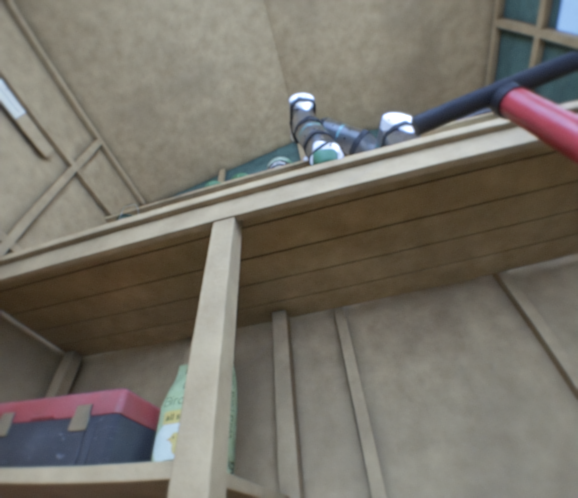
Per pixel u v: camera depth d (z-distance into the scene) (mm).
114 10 1382
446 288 1004
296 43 1706
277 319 995
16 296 898
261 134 2042
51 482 350
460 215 770
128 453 557
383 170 619
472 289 973
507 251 878
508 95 325
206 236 773
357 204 729
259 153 2119
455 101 368
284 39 1705
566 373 701
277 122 2031
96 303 940
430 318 945
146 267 839
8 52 1184
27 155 1209
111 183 1741
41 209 1197
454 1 1372
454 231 809
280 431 747
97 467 351
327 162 669
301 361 964
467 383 783
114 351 1202
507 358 795
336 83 1816
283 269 876
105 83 1553
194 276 876
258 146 2085
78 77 1491
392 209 745
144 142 1805
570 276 901
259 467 777
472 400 751
